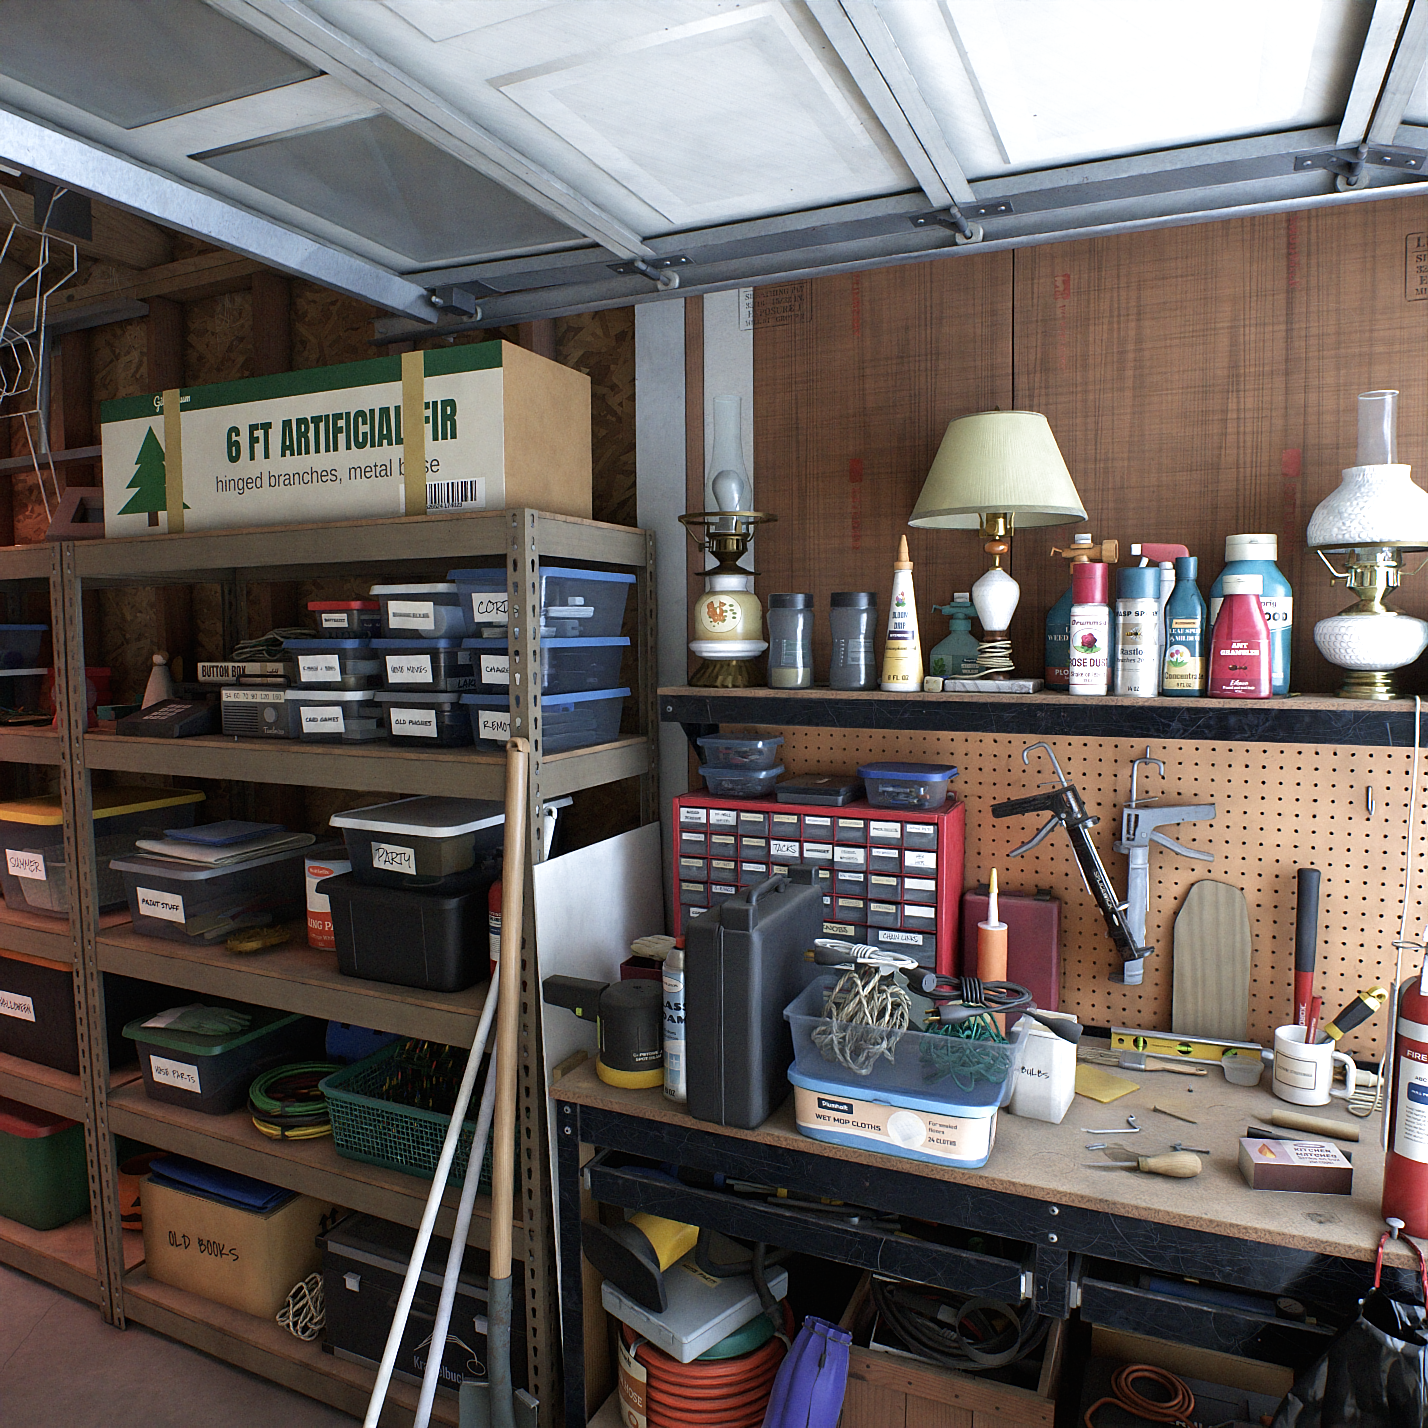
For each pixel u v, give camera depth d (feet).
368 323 8.343
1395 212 5.189
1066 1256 4.319
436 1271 6.564
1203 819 5.475
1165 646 5.188
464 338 7.963
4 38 7.041
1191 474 5.688
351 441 6.325
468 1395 5.625
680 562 7.010
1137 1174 4.383
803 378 6.573
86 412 9.772
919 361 6.263
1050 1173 4.407
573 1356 5.418
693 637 7.011
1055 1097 4.847
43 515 10.244
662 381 6.968
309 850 7.938
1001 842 6.062
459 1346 6.500
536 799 5.807
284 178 7.870
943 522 6.061
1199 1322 4.106
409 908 6.247
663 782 7.186
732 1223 4.966
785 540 6.703
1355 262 5.282
